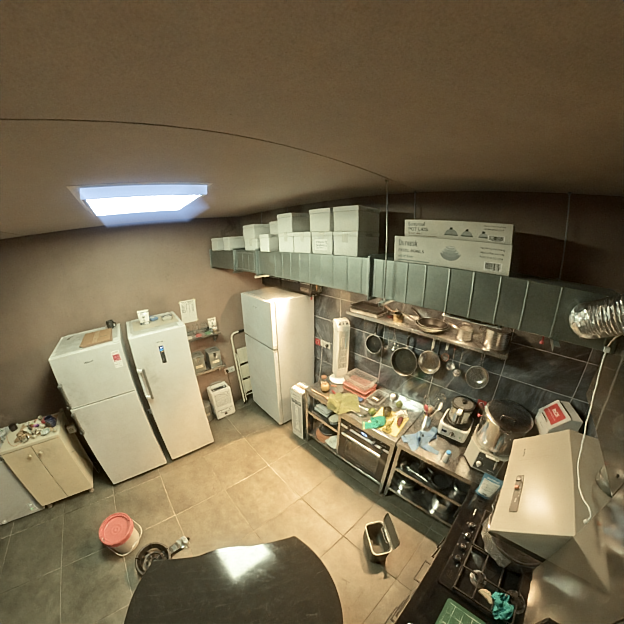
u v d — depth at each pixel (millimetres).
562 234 824
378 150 707
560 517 443
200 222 2819
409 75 300
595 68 159
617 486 304
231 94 366
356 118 489
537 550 442
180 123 449
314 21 201
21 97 198
